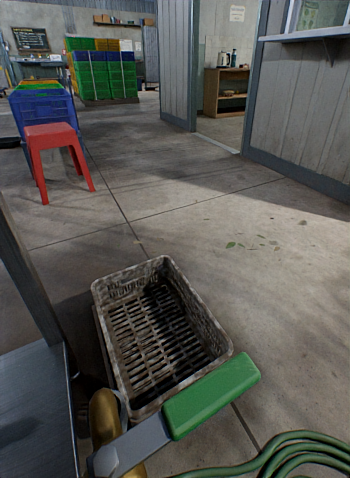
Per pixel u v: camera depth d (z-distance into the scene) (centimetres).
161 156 234.7
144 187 176.9
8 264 44.0
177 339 76.6
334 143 154.3
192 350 73.6
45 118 175.1
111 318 82.8
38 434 44.4
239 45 393.6
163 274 95.4
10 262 44.0
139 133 309.8
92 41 570.6
